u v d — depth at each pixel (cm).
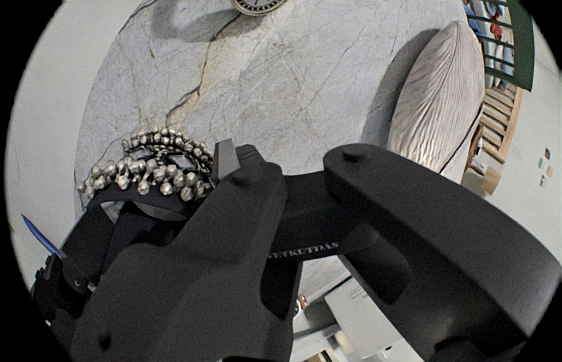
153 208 8.5
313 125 9.8
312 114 9.4
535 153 47.6
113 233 5.2
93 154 5.2
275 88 7.8
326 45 7.3
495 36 48.0
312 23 6.4
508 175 76.3
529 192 51.2
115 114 5.1
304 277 23.3
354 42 7.6
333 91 9.0
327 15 6.3
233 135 8.4
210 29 5.1
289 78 7.8
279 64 7.2
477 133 86.5
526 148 59.2
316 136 10.3
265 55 6.7
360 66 8.6
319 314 41.7
